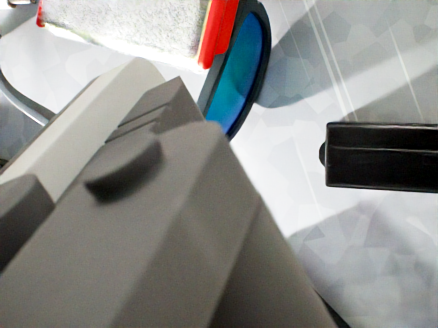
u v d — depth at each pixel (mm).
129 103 87
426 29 268
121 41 275
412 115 274
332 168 276
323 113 287
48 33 332
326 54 284
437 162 261
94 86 88
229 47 252
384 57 275
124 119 84
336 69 283
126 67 89
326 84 285
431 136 261
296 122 291
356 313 290
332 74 284
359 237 286
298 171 293
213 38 240
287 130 293
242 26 259
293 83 290
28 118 341
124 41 272
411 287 280
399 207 279
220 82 259
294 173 294
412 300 281
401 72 274
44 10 310
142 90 91
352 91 281
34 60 337
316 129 289
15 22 339
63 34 311
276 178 297
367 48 277
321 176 290
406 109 274
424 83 271
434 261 276
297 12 286
